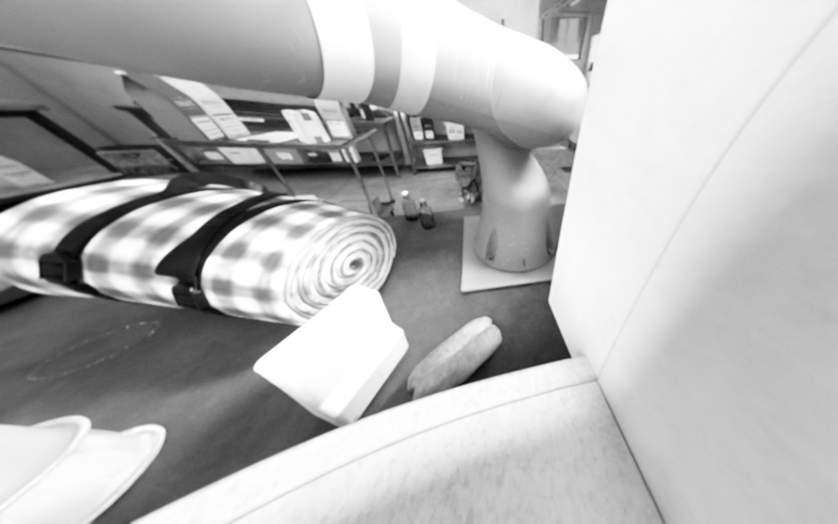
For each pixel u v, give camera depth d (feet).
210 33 0.495
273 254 1.083
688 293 0.375
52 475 0.912
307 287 1.152
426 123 10.273
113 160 6.803
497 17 9.695
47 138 9.170
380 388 1.130
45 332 1.524
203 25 0.486
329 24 0.584
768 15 0.275
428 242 2.056
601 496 0.549
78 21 0.447
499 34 0.887
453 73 0.834
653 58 0.397
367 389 1.039
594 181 0.596
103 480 0.981
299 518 0.548
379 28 0.660
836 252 0.244
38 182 7.781
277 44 0.548
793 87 0.257
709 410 0.383
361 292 1.015
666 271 0.408
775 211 0.272
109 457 0.990
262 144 4.818
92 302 1.657
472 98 0.915
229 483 0.598
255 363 1.267
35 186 7.735
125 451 1.020
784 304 0.278
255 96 9.765
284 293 1.096
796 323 0.274
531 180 1.518
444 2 0.794
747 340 0.315
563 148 15.394
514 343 1.287
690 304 0.375
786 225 0.266
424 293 1.576
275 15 0.527
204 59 0.518
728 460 0.376
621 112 0.476
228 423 1.097
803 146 0.252
